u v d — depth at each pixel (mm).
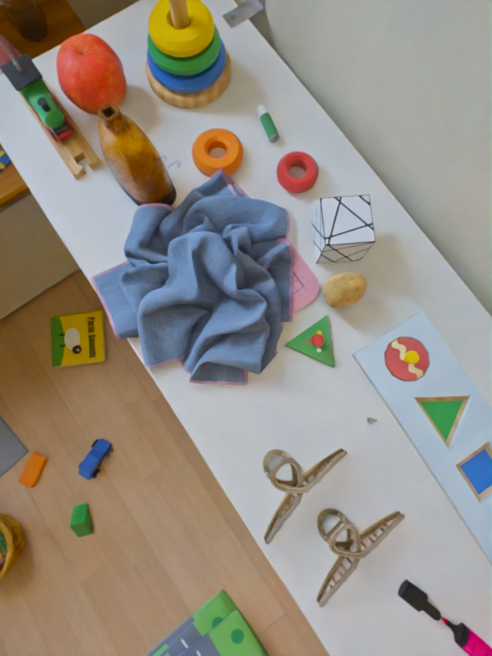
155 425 1055
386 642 416
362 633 417
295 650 962
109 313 474
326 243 435
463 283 489
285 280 481
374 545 409
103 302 477
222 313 446
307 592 423
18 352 1086
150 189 452
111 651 958
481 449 449
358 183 511
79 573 988
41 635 963
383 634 417
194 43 458
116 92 482
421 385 455
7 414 1056
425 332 466
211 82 506
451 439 450
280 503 435
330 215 441
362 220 440
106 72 462
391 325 478
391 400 451
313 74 551
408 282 488
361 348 472
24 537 1001
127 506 1018
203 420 454
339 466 447
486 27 330
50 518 1010
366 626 418
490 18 326
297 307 477
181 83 496
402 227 501
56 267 1025
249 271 453
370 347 462
